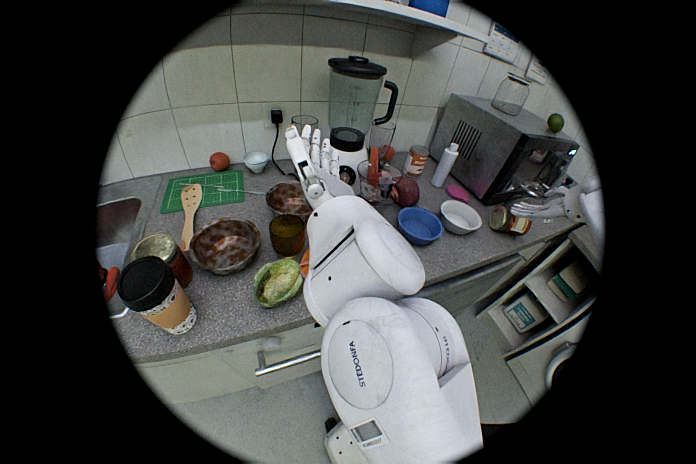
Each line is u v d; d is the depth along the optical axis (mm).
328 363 151
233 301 438
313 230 232
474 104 753
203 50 506
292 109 723
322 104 747
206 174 708
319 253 213
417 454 102
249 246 535
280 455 843
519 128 636
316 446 897
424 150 829
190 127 637
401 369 116
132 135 569
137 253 360
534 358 1075
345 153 625
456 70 815
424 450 101
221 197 641
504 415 1044
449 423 107
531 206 601
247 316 422
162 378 530
